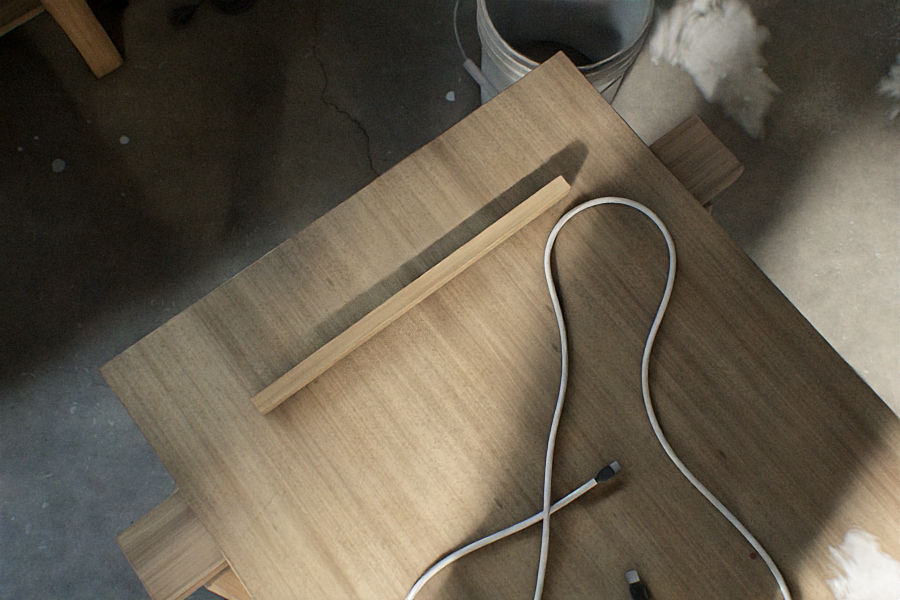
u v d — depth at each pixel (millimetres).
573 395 1022
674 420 1015
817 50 1999
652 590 966
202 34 2007
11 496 1734
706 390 1025
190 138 1938
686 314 1049
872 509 991
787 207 1899
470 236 1075
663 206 1086
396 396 1021
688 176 1116
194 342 1038
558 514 987
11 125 1944
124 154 1927
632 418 1016
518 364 1032
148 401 1020
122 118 1950
